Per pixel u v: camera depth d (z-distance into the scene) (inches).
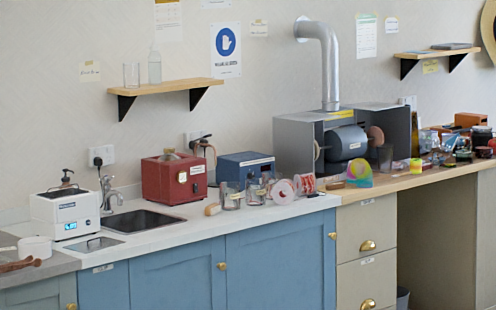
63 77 167.72
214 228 159.98
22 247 143.84
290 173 189.49
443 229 213.11
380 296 189.89
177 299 159.06
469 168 200.65
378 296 189.52
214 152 172.53
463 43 228.93
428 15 225.41
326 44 194.77
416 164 193.58
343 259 182.18
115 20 172.96
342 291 182.97
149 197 176.58
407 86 223.56
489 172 207.51
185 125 185.17
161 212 169.20
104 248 149.42
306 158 185.94
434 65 228.59
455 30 232.09
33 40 163.40
